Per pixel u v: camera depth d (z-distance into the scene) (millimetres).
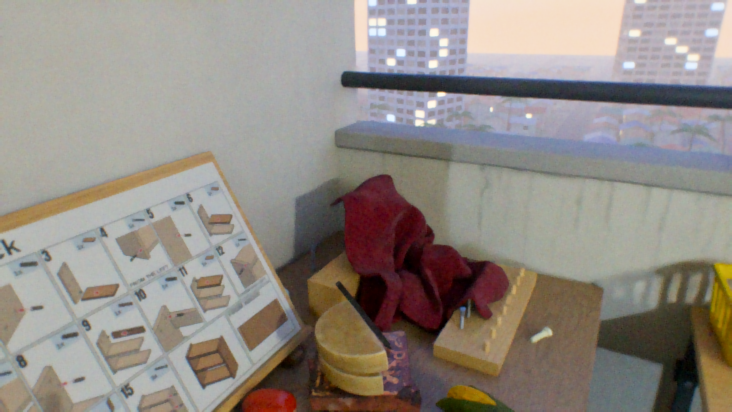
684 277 864
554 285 930
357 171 1135
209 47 754
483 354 711
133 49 642
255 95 864
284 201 991
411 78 1026
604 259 923
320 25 1004
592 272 942
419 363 727
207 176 726
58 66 562
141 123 670
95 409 511
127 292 577
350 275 840
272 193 952
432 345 766
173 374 586
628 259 901
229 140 825
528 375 699
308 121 1021
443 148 997
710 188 791
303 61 973
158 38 672
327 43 1037
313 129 1042
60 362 501
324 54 1034
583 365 717
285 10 899
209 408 607
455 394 603
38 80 545
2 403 455
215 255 689
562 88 887
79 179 605
